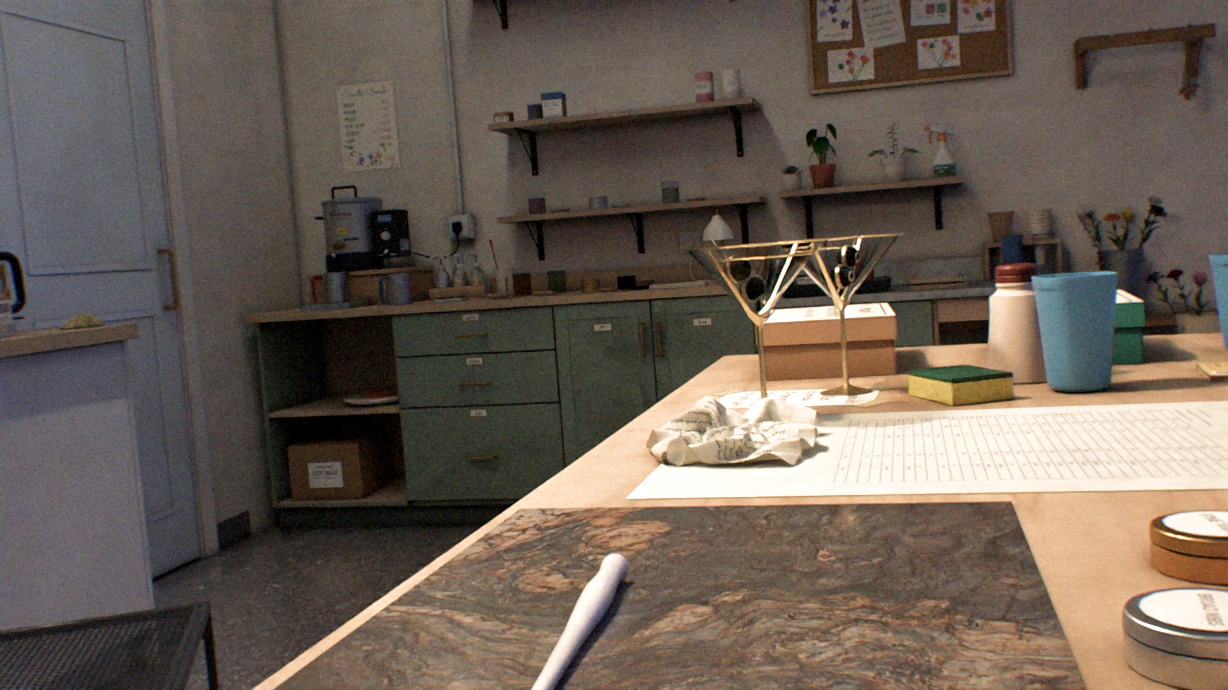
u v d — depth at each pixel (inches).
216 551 164.74
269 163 184.99
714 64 172.88
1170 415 32.36
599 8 176.31
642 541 22.55
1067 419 32.91
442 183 185.11
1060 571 18.87
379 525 174.24
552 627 17.74
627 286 166.20
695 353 157.60
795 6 169.24
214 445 166.51
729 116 173.06
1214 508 22.12
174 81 161.72
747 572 19.93
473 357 165.44
